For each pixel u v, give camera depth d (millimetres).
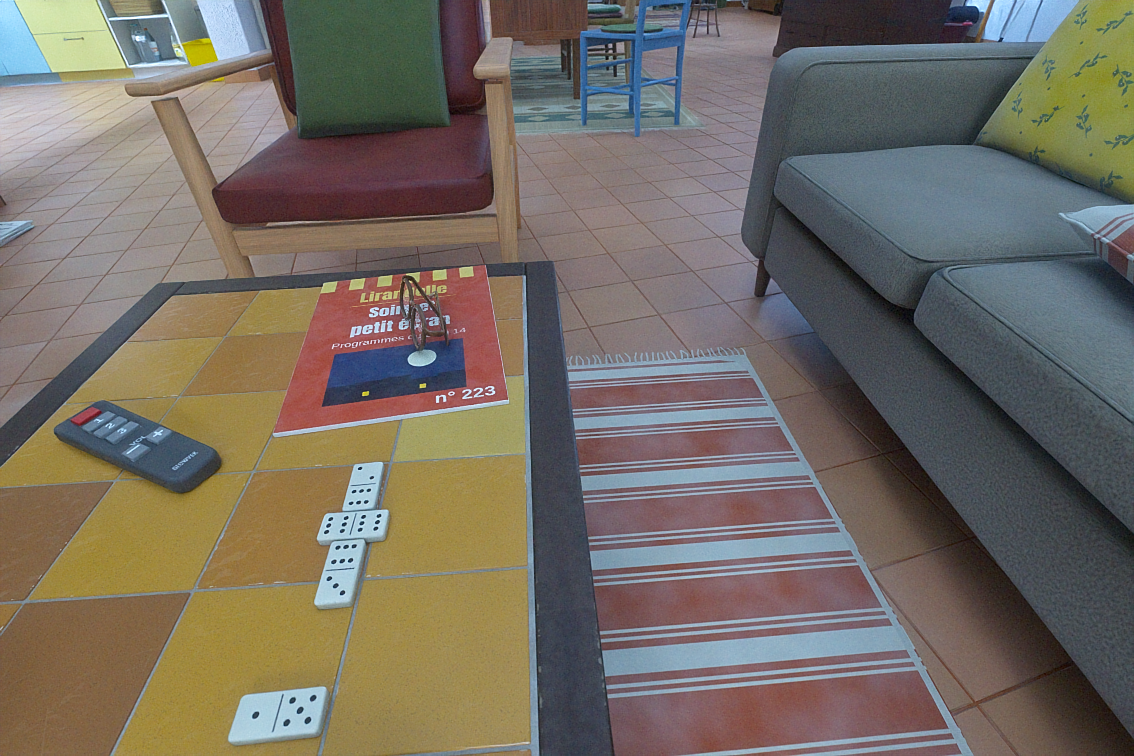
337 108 1249
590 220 1946
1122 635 519
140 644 325
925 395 780
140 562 371
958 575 812
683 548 859
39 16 4590
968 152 1047
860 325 930
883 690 685
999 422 660
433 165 1105
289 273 1679
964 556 837
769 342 1312
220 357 566
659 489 956
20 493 423
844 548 853
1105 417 499
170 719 292
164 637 329
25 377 1278
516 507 402
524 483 420
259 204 1078
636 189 2191
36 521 401
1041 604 608
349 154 1199
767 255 1288
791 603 781
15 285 1668
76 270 1740
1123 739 634
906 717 660
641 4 2465
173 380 537
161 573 364
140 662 317
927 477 965
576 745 278
